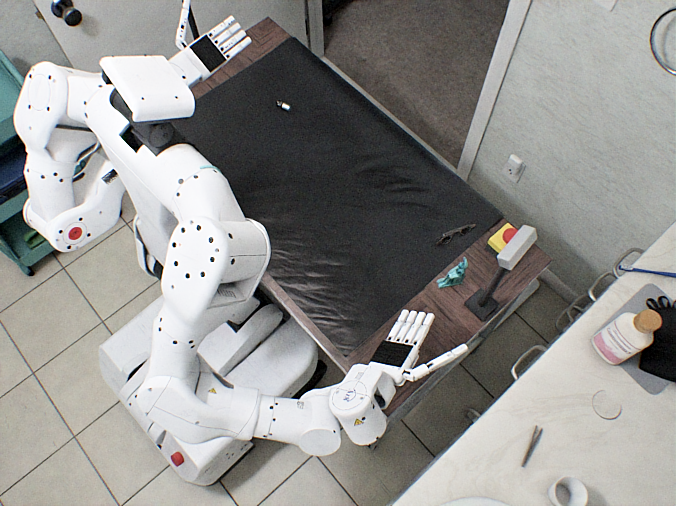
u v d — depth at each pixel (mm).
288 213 1459
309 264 1396
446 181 1480
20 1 1797
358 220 1446
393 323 1328
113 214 1196
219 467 1764
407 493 1133
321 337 1317
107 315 2217
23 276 2296
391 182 1492
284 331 1781
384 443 1991
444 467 1152
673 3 1177
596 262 1918
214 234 831
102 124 948
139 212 1108
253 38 1724
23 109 1018
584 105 1534
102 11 1714
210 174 893
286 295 1364
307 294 1363
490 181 2110
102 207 1167
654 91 1341
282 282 1377
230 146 1553
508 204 2112
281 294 1365
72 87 980
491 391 2061
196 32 1545
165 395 930
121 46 1848
